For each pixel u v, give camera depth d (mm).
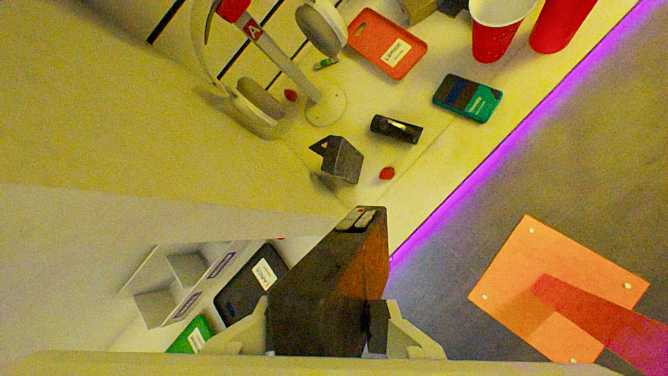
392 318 117
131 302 546
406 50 477
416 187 437
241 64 488
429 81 464
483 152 412
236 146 292
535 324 1059
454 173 421
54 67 160
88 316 487
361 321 127
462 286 1182
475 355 1117
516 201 1172
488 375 79
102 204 116
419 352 97
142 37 363
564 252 1070
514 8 375
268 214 224
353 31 525
